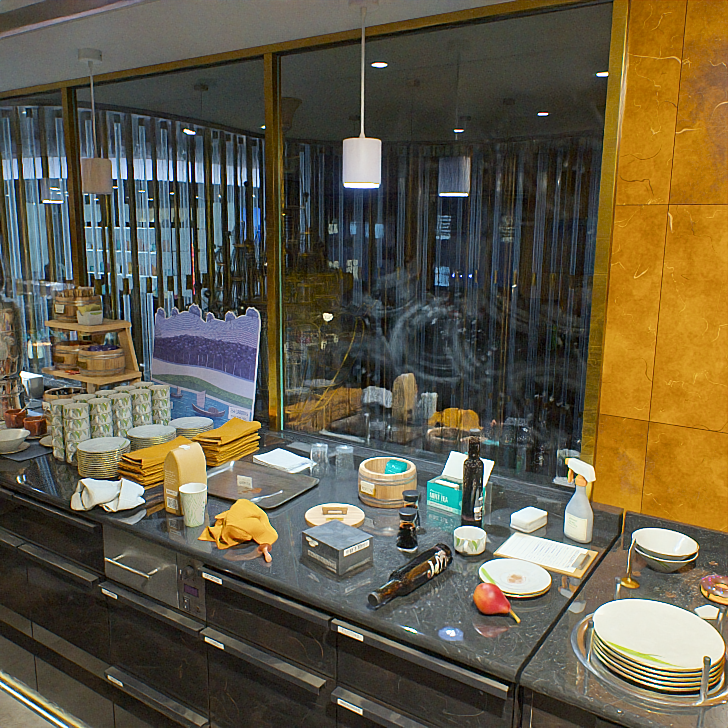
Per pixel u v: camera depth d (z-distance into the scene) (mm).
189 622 1958
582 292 4956
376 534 1993
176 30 2340
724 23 1740
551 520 2104
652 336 1947
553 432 5276
